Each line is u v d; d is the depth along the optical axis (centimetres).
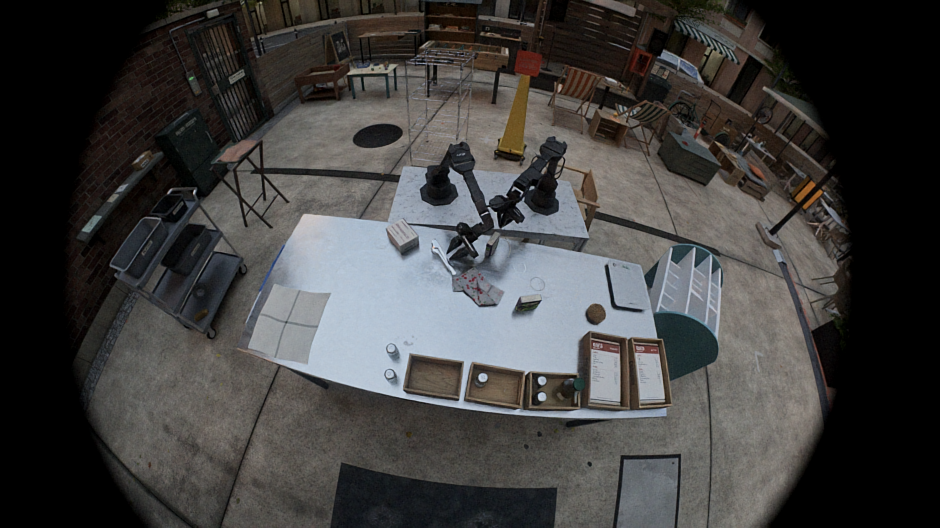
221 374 158.5
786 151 457.6
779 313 214.8
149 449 112.2
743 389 165.5
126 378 136.1
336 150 314.7
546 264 118.2
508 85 477.5
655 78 450.6
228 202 260.7
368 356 92.2
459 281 109.2
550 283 112.9
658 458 142.2
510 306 106.1
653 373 88.6
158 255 113.0
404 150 314.9
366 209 255.9
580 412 84.2
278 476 128.1
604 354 93.9
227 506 108.3
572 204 148.8
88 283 131.1
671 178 343.3
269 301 100.3
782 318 210.6
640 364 90.7
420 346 95.6
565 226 138.4
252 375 162.5
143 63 132.6
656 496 126.7
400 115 371.1
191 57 187.7
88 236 116.5
